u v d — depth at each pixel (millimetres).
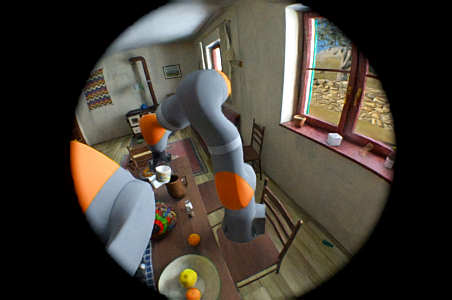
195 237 748
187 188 1145
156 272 622
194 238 742
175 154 3070
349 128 1095
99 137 3969
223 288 563
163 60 3841
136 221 134
